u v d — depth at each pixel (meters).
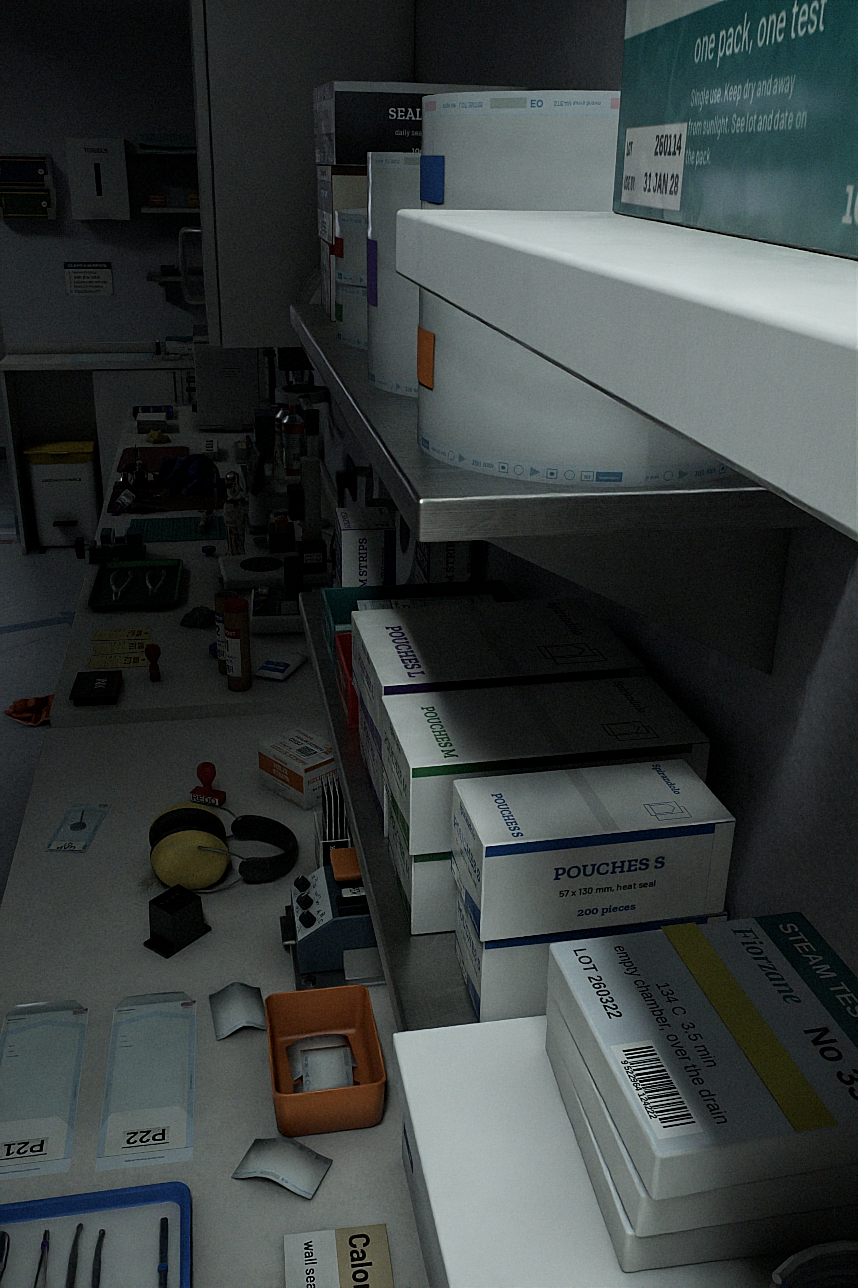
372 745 0.923
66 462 5.496
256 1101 1.170
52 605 4.947
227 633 2.025
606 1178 0.442
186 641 2.273
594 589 0.663
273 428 3.573
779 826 0.711
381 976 1.344
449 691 0.822
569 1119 0.496
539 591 1.213
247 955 1.384
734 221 0.283
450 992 0.722
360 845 0.876
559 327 0.227
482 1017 0.690
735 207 0.282
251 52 1.662
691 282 0.172
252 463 2.523
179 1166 1.093
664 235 0.285
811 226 0.237
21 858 1.565
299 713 1.988
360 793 0.947
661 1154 0.396
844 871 0.638
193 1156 1.104
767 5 0.259
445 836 0.745
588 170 0.515
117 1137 1.121
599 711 0.797
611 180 0.515
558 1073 0.510
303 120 1.708
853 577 0.612
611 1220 0.437
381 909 0.801
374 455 0.674
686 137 0.319
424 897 0.764
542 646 0.902
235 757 1.839
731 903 0.786
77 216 5.192
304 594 1.375
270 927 1.435
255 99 1.686
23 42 5.005
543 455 0.569
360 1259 0.995
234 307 1.791
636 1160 0.414
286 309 1.806
